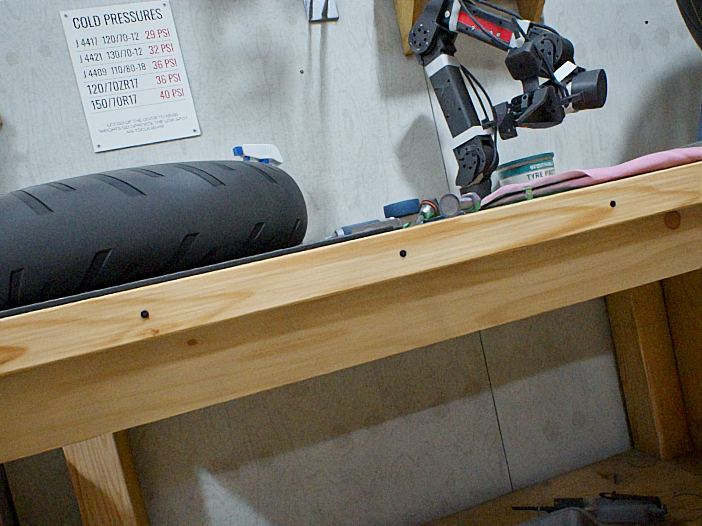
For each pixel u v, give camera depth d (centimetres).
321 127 112.9
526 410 124.5
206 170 55.5
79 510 93.7
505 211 49.2
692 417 121.0
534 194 67.9
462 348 120.6
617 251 60.7
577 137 127.0
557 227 50.5
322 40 112.8
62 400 47.7
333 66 113.4
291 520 112.1
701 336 113.5
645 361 120.0
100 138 102.7
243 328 51.2
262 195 59.5
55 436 47.5
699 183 54.2
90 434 48.2
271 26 110.4
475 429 121.5
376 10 115.4
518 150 123.5
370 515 116.0
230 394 51.0
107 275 51.0
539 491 120.2
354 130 114.5
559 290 59.0
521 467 124.3
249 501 110.1
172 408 49.8
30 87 100.3
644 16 131.0
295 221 65.8
